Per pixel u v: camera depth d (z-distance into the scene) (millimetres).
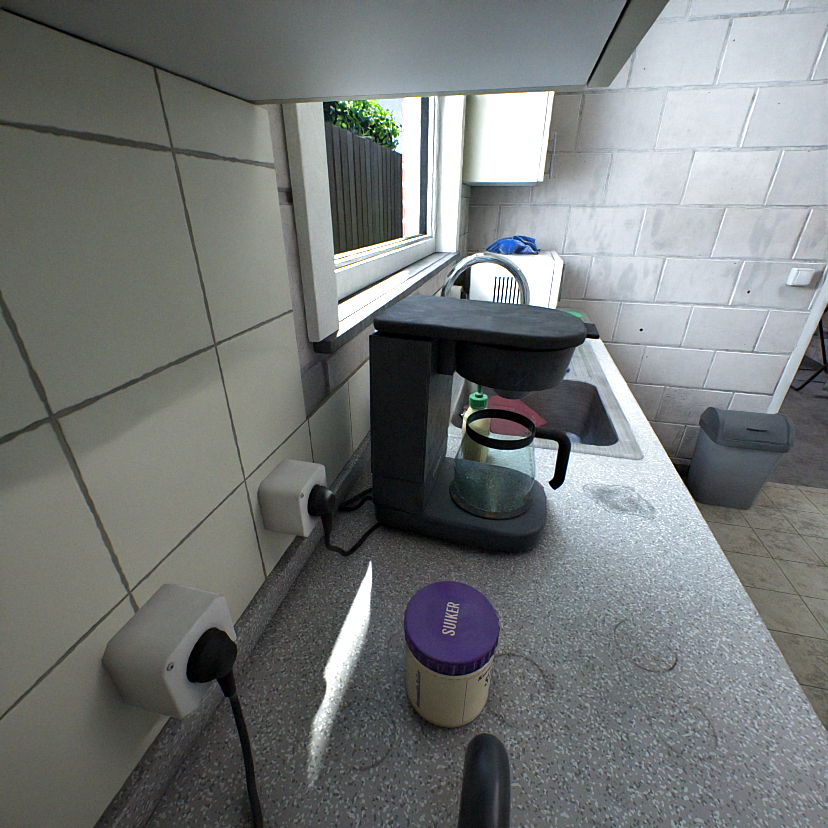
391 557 600
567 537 640
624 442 895
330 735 398
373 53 262
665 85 1662
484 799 193
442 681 370
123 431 295
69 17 215
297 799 355
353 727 404
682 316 2014
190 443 360
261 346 447
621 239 1931
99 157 257
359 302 784
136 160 281
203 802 353
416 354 504
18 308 224
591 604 532
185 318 339
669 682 445
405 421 549
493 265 1661
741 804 355
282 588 528
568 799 357
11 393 225
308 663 461
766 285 1880
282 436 512
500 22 216
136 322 295
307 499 481
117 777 324
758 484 2021
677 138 1726
